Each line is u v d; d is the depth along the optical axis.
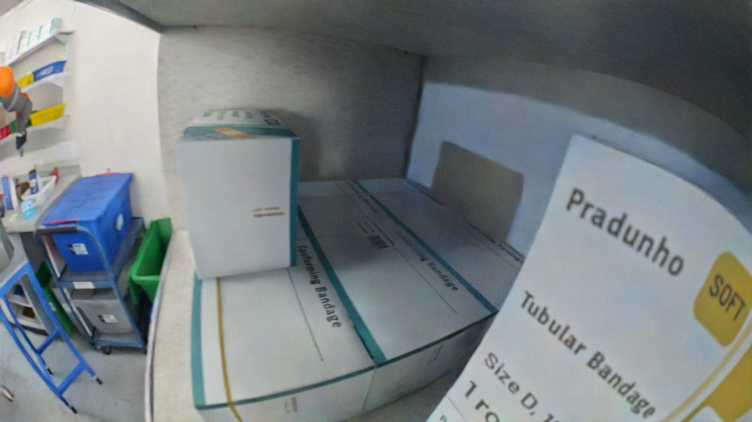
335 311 0.188
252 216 0.188
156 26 0.217
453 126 0.390
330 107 0.404
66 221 0.687
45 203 0.711
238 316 0.165
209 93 0.315
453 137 0.393
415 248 0.280
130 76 1.055
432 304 0.207
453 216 0.367
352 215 0.328
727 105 0.056
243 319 0.164
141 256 1.068
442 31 0.233
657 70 0.109
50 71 0.617
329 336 0.166
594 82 0.201
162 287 0.260
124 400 0.788
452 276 0.244
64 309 0.899
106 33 0.854
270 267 0.213
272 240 0.204
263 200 0.187
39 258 0.836
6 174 0.460
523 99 0.280
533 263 0.070
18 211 0.548
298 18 0.251
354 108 0.422
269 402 0.124
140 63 1.056
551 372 0.061
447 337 0.180
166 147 0.315
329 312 0.186
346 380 0.146
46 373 0.424
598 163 0.052
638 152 0.173
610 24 0.091
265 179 0.181
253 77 0.334
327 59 0.368
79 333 0.964
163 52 0.261
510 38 0.196
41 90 0.686
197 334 0.143
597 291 0.052
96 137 1.069
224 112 0.257
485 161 0.343
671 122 0.138
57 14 0.511
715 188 0.101
